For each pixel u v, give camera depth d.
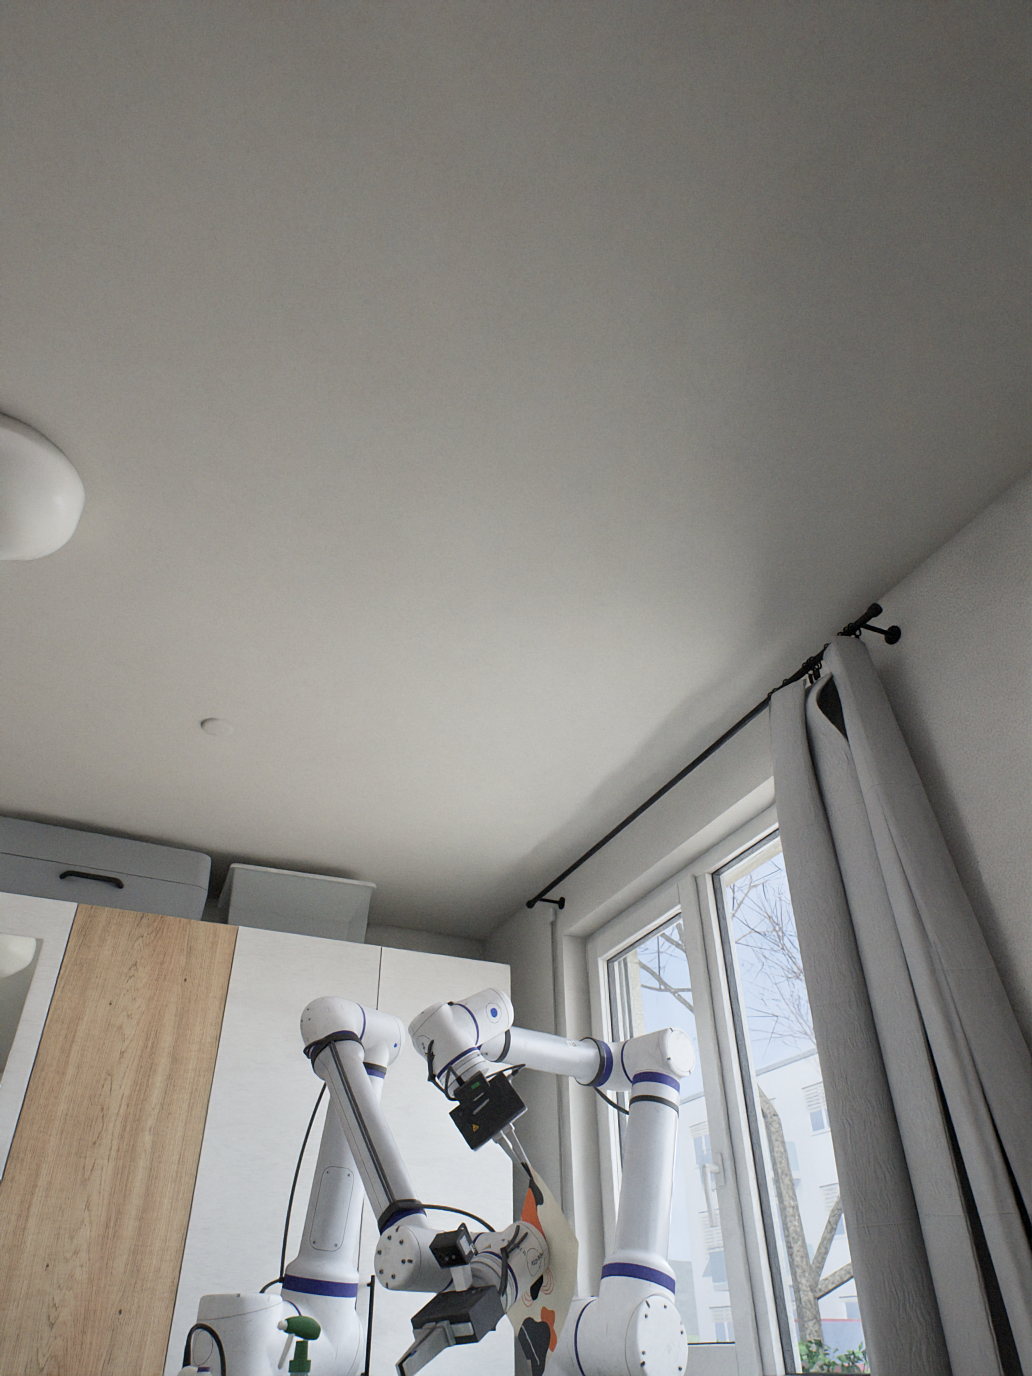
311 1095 2.678
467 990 3.052
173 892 2.934
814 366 1.635
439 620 2.186
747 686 2.416
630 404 1.696
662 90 1.275
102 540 1.961
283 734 2.576
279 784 2.799
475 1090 1.793
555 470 1.820
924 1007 1.575
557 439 1.758
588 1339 1.898
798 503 1.898
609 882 3.000
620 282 1.503
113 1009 2.586
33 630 2.199
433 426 1.731
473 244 1.449
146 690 2.400
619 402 1.692
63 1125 2.391
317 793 2.846
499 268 1.481
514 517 1.920
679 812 2.715
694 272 1.490
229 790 2.825
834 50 1.239
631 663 2.330
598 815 2.983
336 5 1.191
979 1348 1.366
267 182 1.369
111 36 1.216
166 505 1.883
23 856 2.791
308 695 2.426
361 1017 2.140
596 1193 2.780
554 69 1.253
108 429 1.728
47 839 2.851
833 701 2.116
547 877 3.364
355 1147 1.845
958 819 1.793
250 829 3.034
